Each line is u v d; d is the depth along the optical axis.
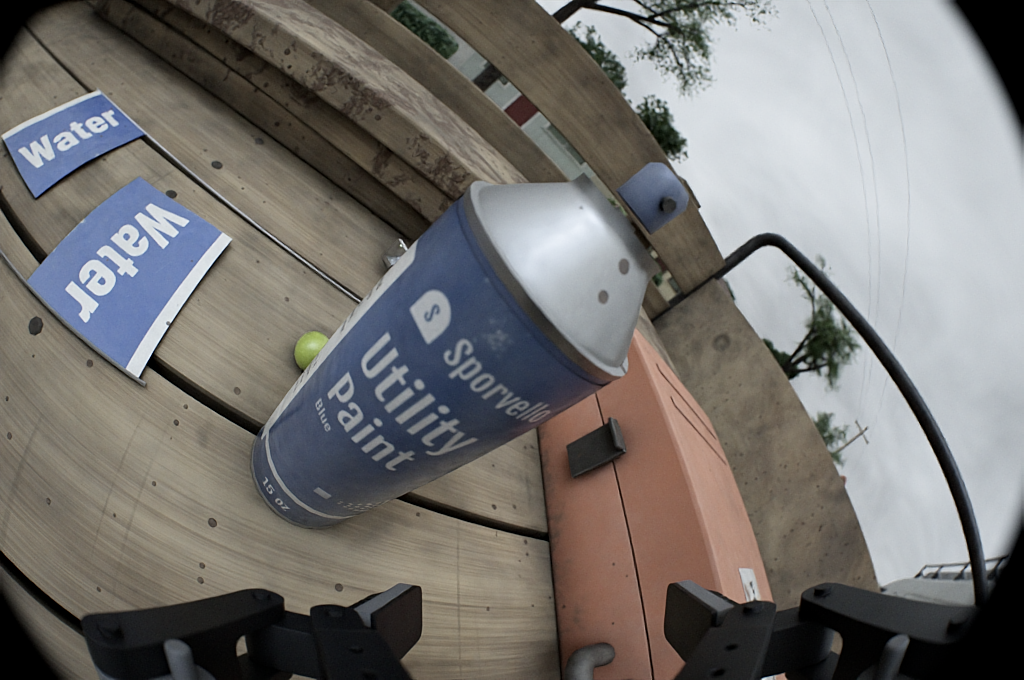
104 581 0.051
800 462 0.440
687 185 0.655
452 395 0.085
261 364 0.186
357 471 0.107
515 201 0.081
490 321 0.075
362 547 0.168
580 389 0.085
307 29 0.251
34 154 0.062
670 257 0.748
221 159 0.235
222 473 0.133
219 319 0.176
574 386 0.083
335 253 0.298
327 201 0.330
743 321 0.672
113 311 0.114
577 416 0.340
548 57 0.484
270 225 0.251
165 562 0.083
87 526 0.059
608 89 0.519
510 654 0.177
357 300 0.282
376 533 0.181
